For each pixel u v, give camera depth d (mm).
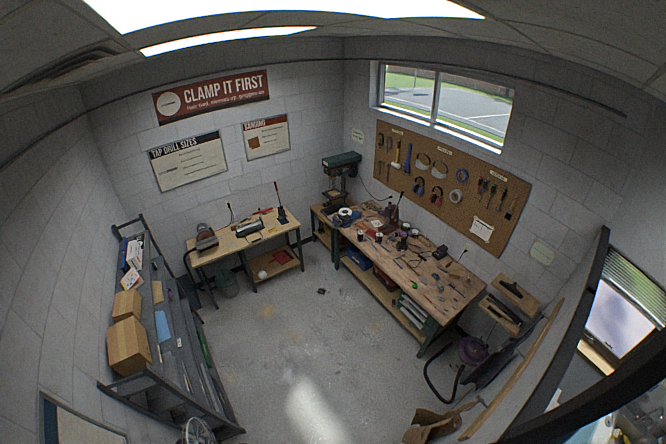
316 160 3368
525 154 1495
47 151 907
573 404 271
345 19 1160
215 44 1914
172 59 1818
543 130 1307
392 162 2678
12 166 573
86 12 242
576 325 640
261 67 2335
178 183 2499
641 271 938
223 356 2569
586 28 331
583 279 909
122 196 2187
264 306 3137
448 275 2298
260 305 3149
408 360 2516
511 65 1299
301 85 2684
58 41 312
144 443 856
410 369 2431
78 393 619
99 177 1745
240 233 2842
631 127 755
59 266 861
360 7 785
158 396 1173
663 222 694
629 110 728
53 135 985
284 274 3568
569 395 1471
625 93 709
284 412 2111
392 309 2813
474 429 691
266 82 2451
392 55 2150
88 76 1207
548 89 1154
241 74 2264
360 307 3109
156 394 1180
